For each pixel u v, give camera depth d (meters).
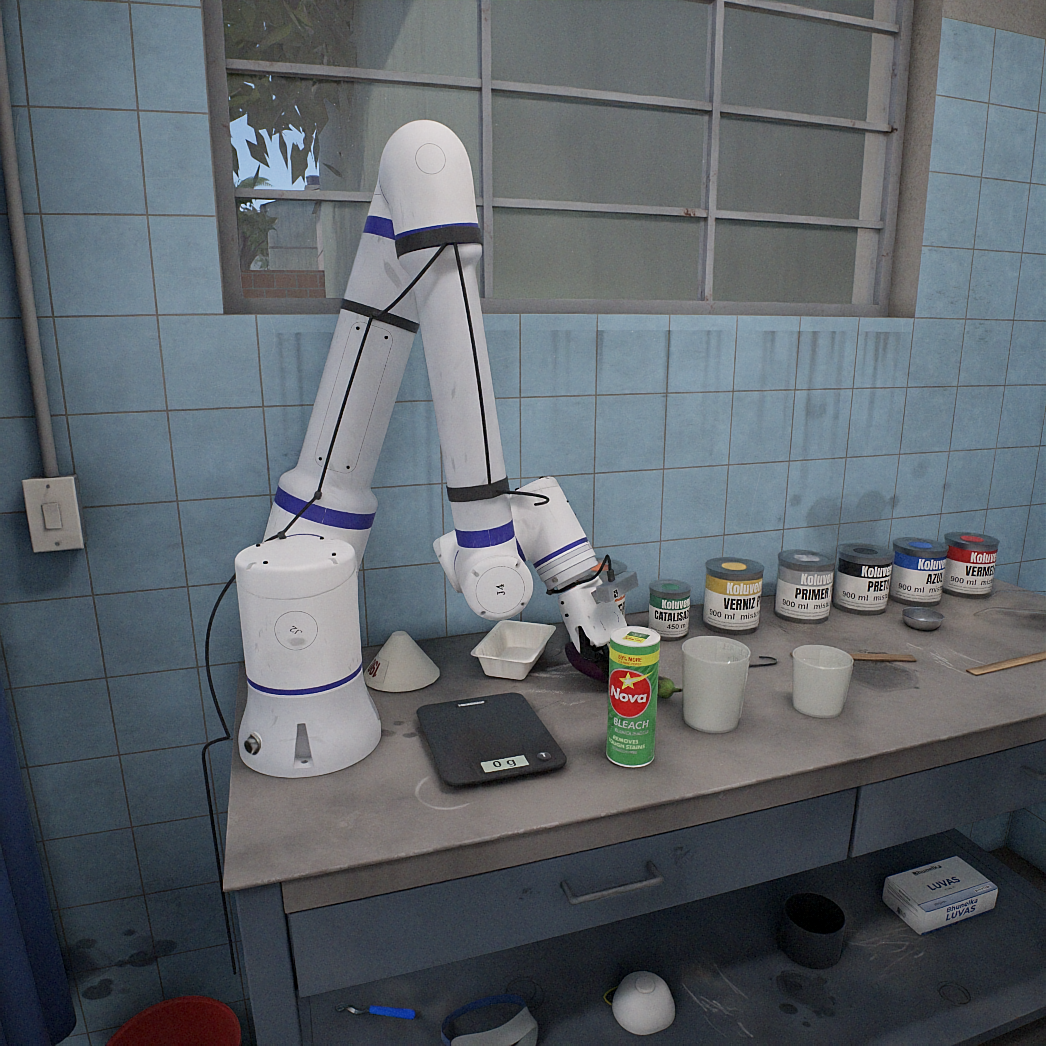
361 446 1.143
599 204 1.441
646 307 1.512
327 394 1.127
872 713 1.159
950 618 1.536
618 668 0.996
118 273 1.147
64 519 1.168
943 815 1.149
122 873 1.376
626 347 1.433
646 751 1.021
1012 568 1.902
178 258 1.168
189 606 1.300
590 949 1.568
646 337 1.441
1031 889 1.704
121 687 1.297
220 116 1.206
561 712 1.173
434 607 1.440
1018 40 1.539
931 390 1.683
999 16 1.511
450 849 0.882
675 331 1.456
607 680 1.233
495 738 1.064
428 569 1.418
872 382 1.627
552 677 1.291
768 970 1.506
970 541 1.651
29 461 1.171
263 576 0.952
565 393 1.418
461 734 1.075
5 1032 1.090
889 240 1.649
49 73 1.056
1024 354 1.745
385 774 1.009
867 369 1.615
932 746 1.097
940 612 1.570
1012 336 1.721
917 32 1.532
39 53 1.046
